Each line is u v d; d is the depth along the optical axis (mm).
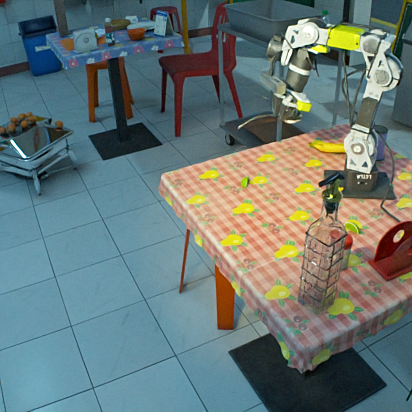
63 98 3915
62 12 2781
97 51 2419
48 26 4290
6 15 4316
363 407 1445
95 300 1923
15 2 4290
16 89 4216
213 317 1822
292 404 1470
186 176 1288
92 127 3369
